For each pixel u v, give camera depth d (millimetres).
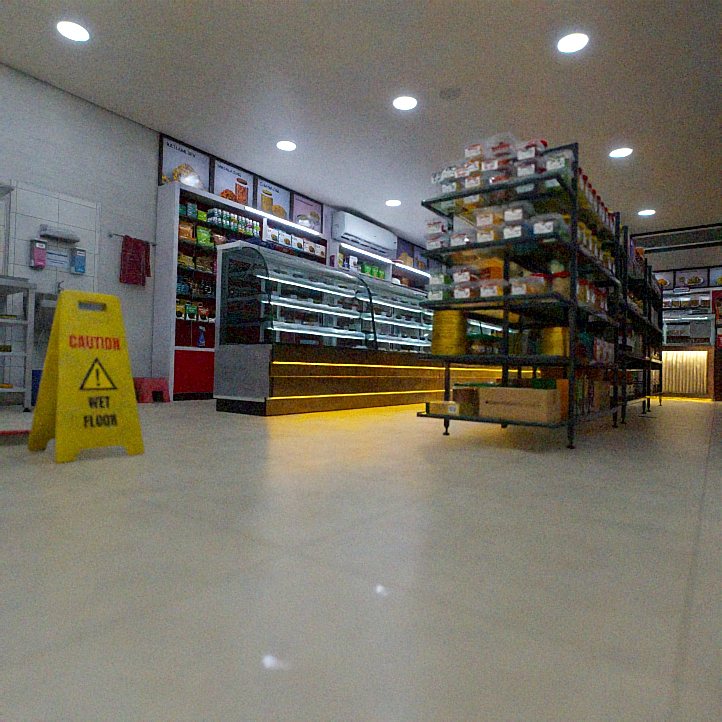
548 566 857
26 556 847
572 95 3957
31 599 694
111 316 1884
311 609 684
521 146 4867
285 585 758
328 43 3394
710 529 1088
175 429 2571
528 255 2542
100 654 567
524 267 2701
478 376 6206
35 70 3788
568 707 495
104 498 1223
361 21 3172
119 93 4082
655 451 2201
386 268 7376
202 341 4927
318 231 6614
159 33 3332
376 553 899
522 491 1397
